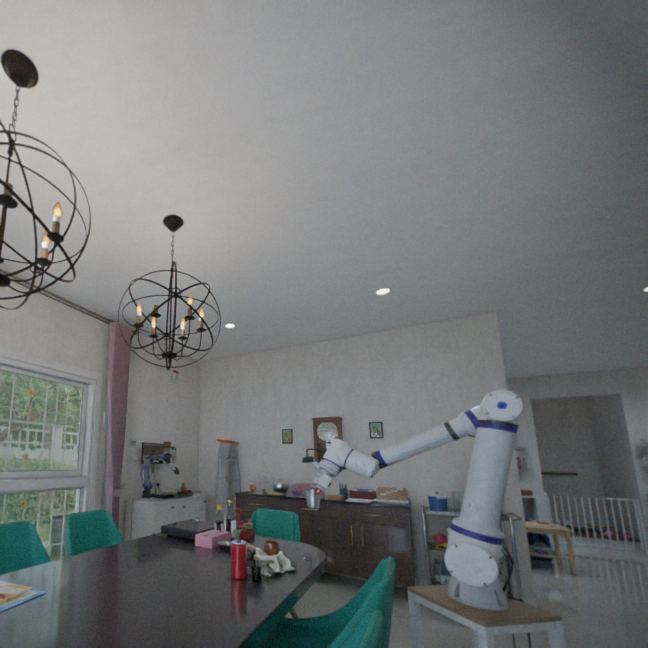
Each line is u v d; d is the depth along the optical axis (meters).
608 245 2.303
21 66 1.276
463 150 1.623
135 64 1.293
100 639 0.935
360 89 1.365
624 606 3.055
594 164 1.686
